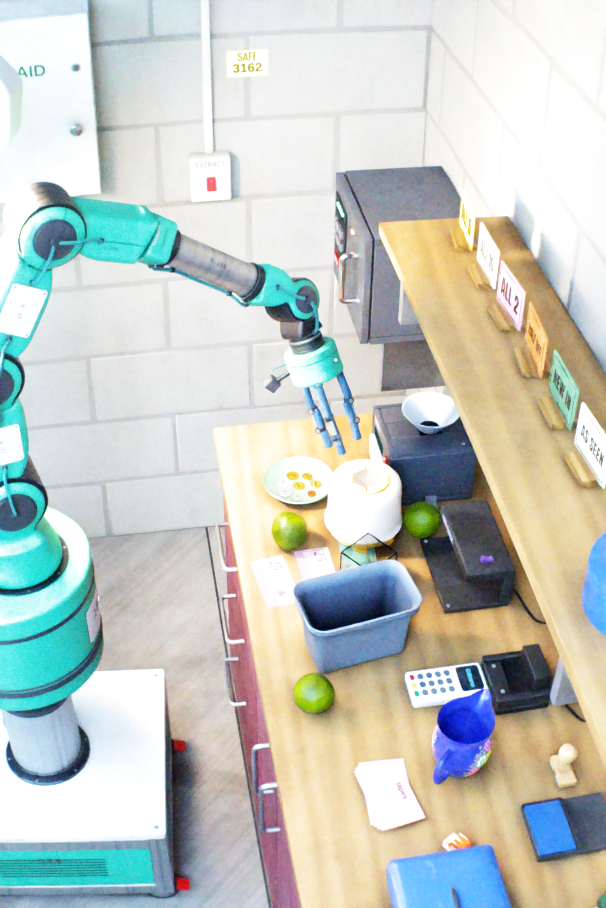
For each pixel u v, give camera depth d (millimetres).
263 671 2164
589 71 1920
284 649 2205
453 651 2202
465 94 2633
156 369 3359
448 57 2726
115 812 2586
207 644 3397
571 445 1864
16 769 2659
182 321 3273
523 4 2181
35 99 2639
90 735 2750
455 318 2135
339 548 2410
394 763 1996
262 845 2745
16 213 1869
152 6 2696
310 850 1873
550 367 2000
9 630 2197
